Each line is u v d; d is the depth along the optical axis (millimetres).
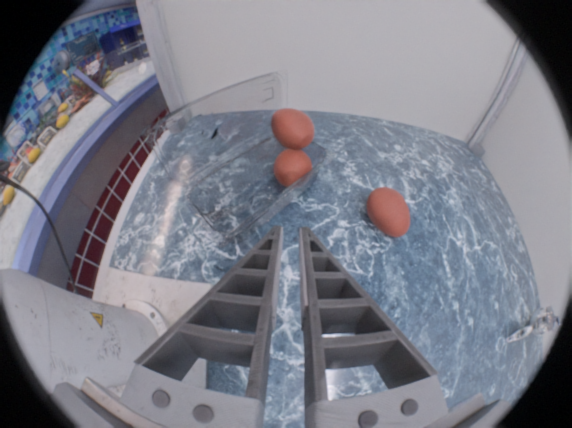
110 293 191
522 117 185
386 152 362
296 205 286
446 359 153
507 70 155
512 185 282
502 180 321
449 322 182
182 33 239
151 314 179
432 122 419
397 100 386
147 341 139
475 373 124
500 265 215
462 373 133
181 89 356
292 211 280
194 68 323
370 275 229
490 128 329
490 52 154
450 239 253
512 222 270
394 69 313
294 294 219
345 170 327
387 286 220
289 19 241
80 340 60
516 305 163
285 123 235
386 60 298
